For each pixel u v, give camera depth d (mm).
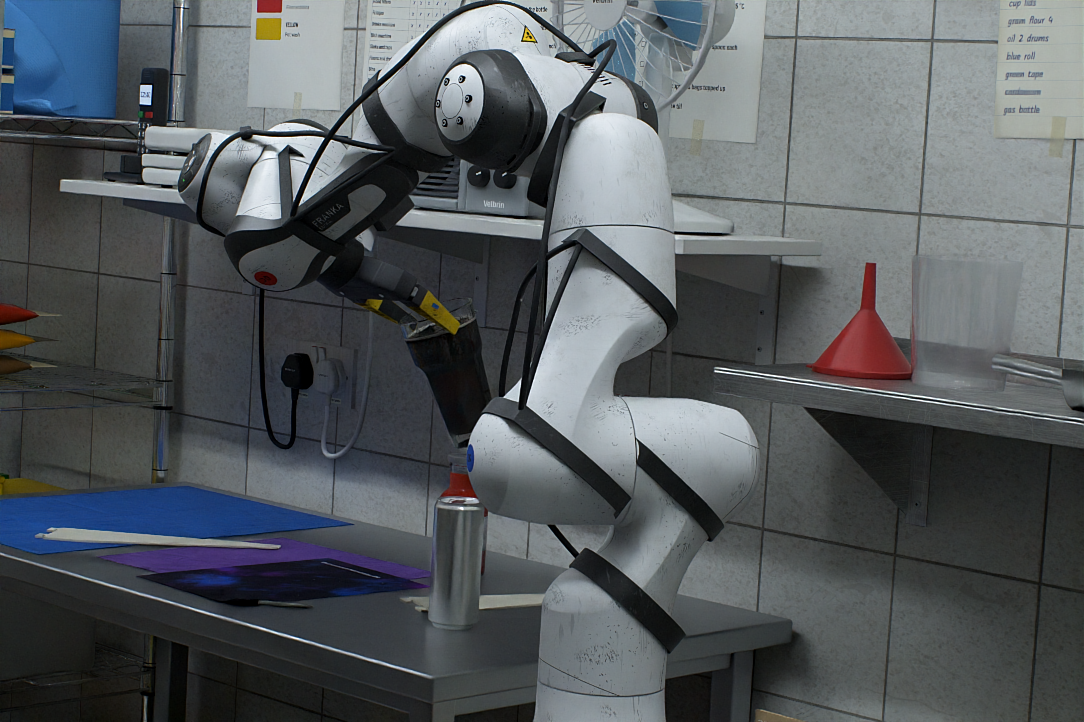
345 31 3555
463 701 2655
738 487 2102
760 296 3024
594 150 2108
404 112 2312
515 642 2762
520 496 2051
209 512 3520
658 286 2099
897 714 2900
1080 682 2724
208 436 3799
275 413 3685
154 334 3888
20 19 3681
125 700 3966
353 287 2658
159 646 3772
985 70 2793
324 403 3566
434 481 3446
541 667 2116
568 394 2060
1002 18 2774
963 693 2834
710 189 3082
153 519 3433
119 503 3559
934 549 2858
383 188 2348
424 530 3463
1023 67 2756
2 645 3708
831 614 2965
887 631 2907
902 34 2872
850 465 2940
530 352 2026
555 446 2044
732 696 2977
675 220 2851
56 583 3035
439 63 2269
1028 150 2756
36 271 4112
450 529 2794
